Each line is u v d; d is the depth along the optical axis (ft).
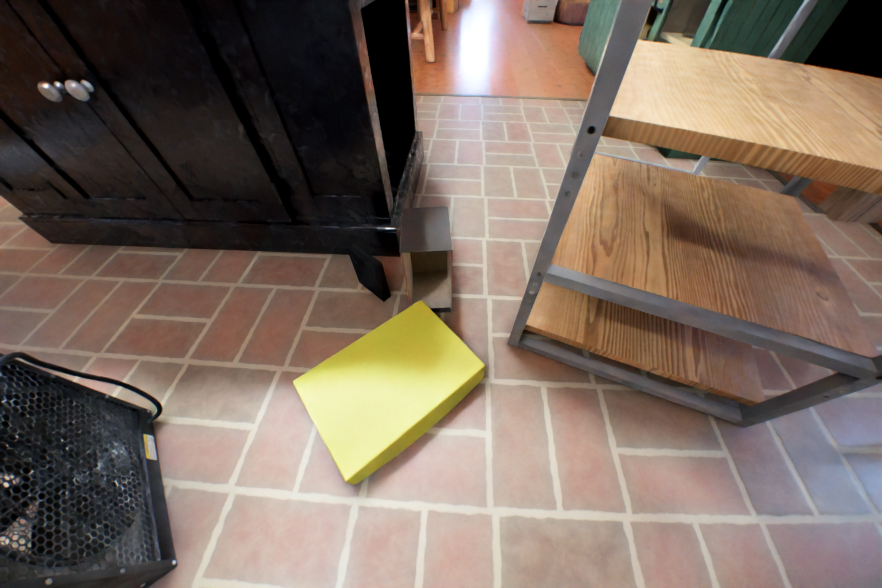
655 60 1.421
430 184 3.509
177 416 1.817
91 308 2.337
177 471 1.625
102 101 1.716
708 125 0.921
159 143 1.953
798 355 1.239
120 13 1.394
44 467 1.098
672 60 1.432
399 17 2.621
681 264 1.529
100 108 1.750
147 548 1.305
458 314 2.331
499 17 11.035
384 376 1.793
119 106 1.754
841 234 3.013
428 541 1.453
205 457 1.675
